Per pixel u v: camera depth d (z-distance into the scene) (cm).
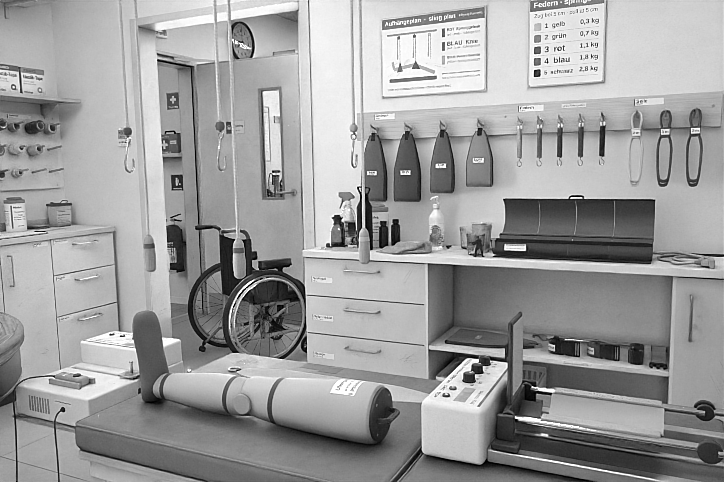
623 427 121.8
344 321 292.6
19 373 196.6
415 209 312.0
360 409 134.7
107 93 392.7
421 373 278.5
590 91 270.8
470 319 304.3
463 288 304.1
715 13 247.7
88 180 408.5
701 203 257.2
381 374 186.2
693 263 230.2
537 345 268.7
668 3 254.3
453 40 293.3
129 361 189.3
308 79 328.7
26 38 391.0
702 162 255.4
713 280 224.5
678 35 254.1
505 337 280.8
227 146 517.9
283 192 491.2
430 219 297.8
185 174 542.3
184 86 532.1
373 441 137.0
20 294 343.5
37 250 351.8
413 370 280.0
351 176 325.3
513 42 282.5
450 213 304.3
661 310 266.9
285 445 140.0
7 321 208.5
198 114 533.7
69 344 372.9
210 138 524.6
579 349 254.3
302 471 128.2
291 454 135.5
